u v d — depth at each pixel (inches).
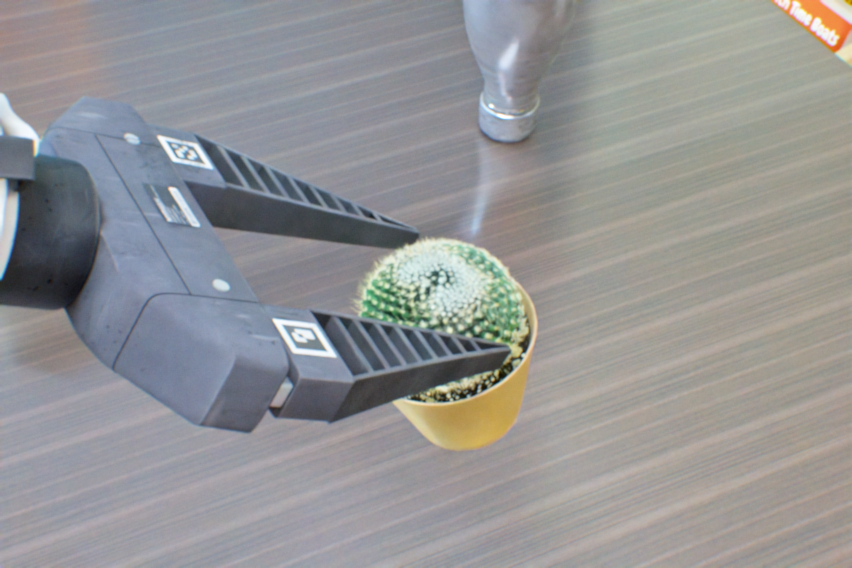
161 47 44.23
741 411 33.52
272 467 32.06
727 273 37.02
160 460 32.18
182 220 18.69
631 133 41.38
